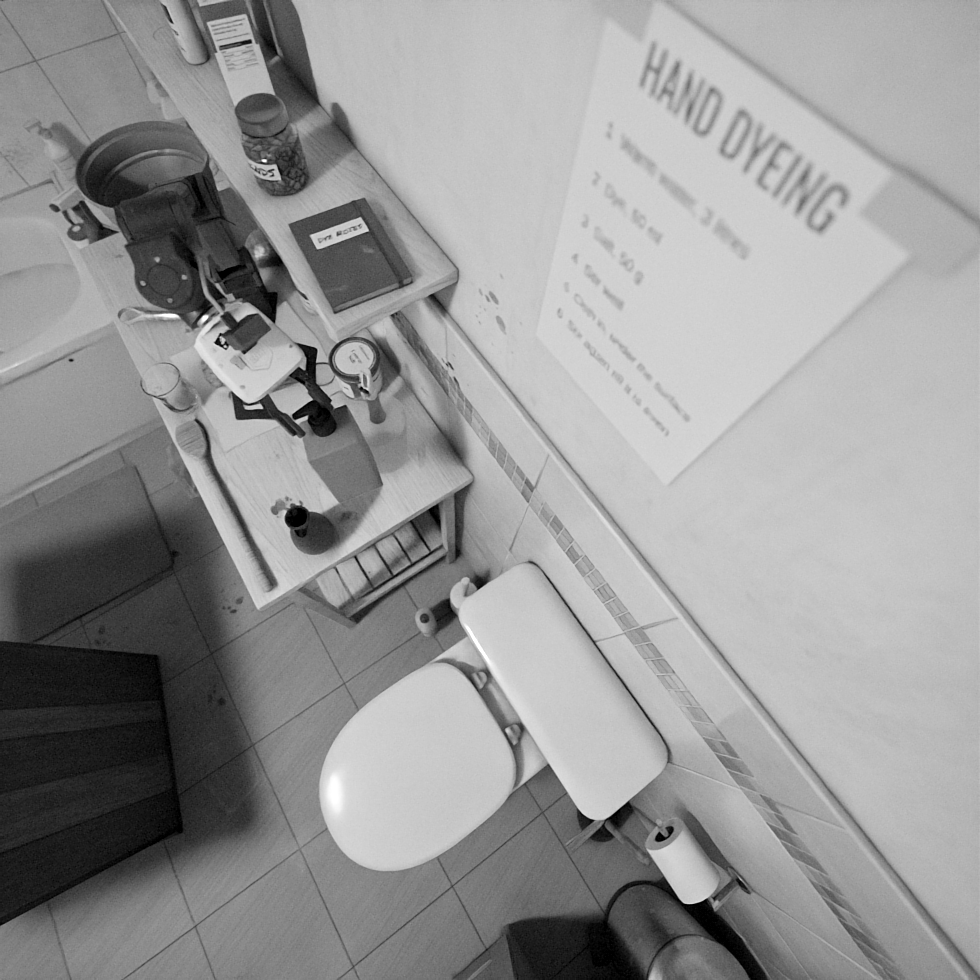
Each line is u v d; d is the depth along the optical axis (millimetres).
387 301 603
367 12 497
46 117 1596
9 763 1033
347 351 1056
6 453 1683
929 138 197
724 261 299
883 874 490
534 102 367
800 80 223
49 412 1652
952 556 277
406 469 1067
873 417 274
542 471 719
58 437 1750
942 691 330
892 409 263
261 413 657
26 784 1055
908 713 366
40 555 1800
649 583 604
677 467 446
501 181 453
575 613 953
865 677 385
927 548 287
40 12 1415
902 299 233
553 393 581
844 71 208
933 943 481
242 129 596
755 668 516
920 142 200
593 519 648
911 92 194
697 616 565
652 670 753
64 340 1486
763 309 294
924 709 351
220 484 1048
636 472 515
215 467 1062
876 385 264
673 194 305
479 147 454
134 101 1688
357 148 702
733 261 294
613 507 603
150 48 777
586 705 890
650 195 320
